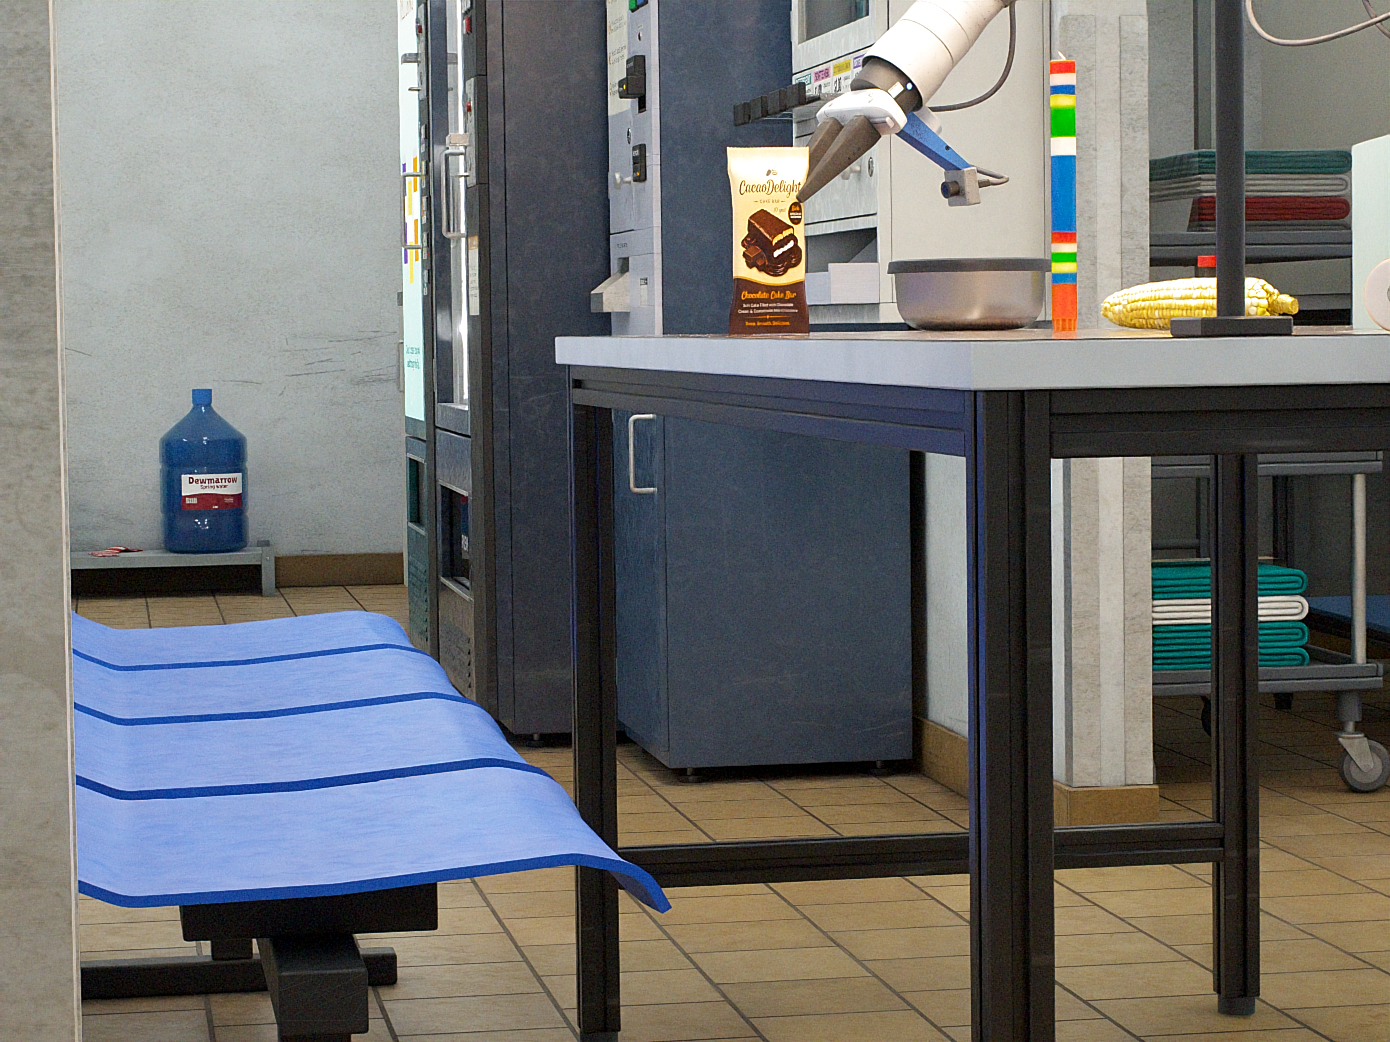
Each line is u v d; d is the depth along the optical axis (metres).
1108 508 4.966
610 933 3.677
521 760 2.830
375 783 2.660
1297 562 7.599
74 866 2.005
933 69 3.171
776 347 2.554
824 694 5.820
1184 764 5.963
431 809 2.536
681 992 3.997
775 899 4.631
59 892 1.745
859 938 4.330
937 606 5.778
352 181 10.307
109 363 10.208
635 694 6.043
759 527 5.783
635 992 4.001
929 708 5.852
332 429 10.338
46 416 1.730
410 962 4.210
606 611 3.657
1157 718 6.650
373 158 10.315
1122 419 2.052
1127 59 4.932
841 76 5.196
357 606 9.588
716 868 3.706
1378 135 6.049
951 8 3.184
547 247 6.245
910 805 5.508
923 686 5.892
